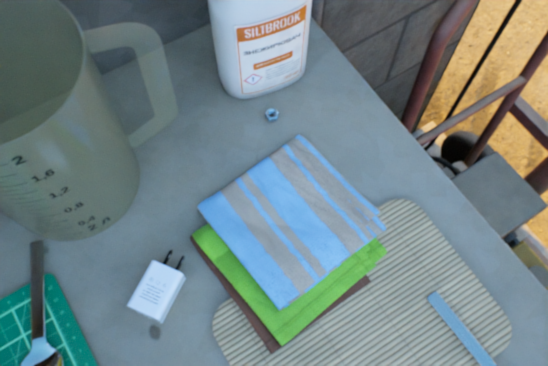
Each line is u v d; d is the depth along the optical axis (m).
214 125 0.559
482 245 0.509
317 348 0.465
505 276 0.497
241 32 0.468
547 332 0.478
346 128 0.559
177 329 0.475
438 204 0.525
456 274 0.492
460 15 0.650
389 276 0.491
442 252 0.501
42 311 0.471
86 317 0.478
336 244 0.488
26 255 0.501
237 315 0.475
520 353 0.470
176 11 0.567
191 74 0.584
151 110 0.565
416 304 0.481
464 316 0.477
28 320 0.474
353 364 0.460
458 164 1.163
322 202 0.512
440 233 0.508
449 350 0.466
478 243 0.509
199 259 0.500
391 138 0.554
